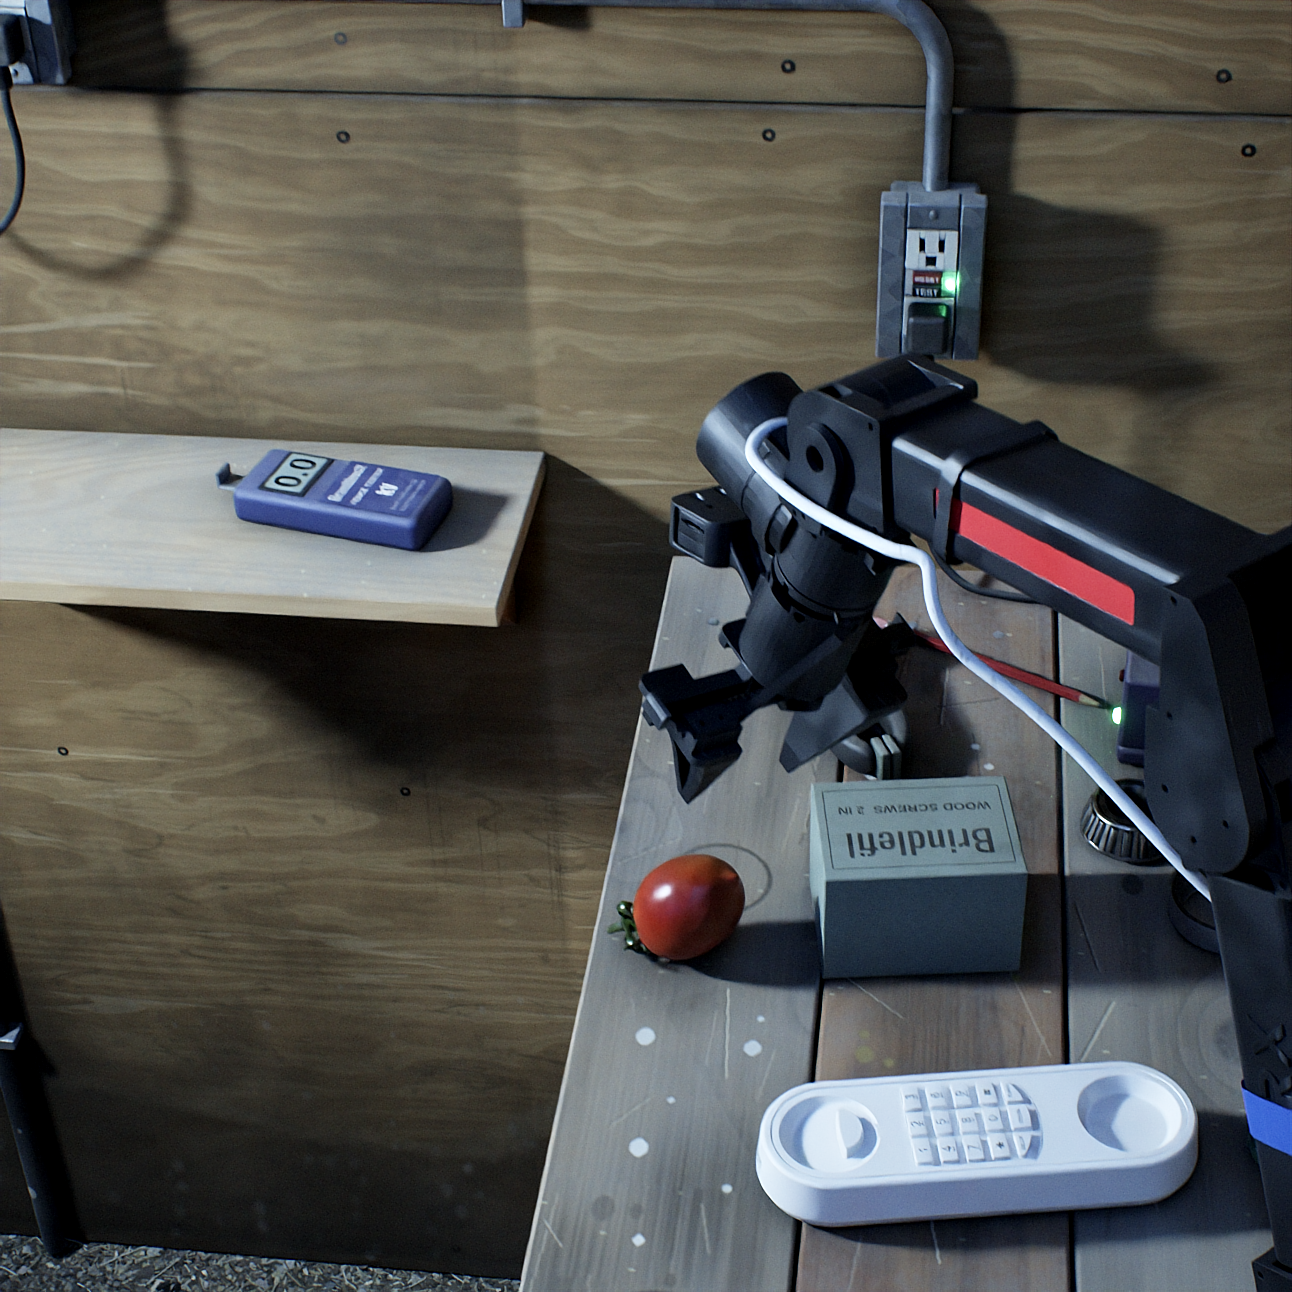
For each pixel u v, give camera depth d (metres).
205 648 1.865
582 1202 1.202
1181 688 0.882
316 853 1.981
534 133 1.565
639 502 1.727
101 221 1.650
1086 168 1.526
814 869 1.348
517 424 1.702
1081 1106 1.203
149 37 1.561
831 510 1.063
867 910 1.294
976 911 1.297
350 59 1.551
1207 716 0.875
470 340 1.666
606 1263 1.170
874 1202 1.166
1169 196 1.530
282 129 1.588
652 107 1.543
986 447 0.986
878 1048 1.283
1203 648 0.863
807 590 1.116
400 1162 2.200
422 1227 2.247
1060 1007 1.304
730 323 1.629
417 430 1.717
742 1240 1.179
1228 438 1.629
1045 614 1.609
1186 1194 1.194
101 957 2.091
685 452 1.696
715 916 1.299
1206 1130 1.228
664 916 1.304
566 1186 1.211
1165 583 0.894
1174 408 1.621
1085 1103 1.207
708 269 1.607
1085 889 1.382
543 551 1.765
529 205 1.597
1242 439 1.628
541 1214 1.196
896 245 1.523
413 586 1.572
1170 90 1.487
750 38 1.505
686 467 1.704
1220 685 0.864
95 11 1.556
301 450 1.721
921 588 1.640
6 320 1.709
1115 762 1.477
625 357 1.657
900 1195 1.165
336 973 2.063
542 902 1.978
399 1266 2.292
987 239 1.565
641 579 1.768
